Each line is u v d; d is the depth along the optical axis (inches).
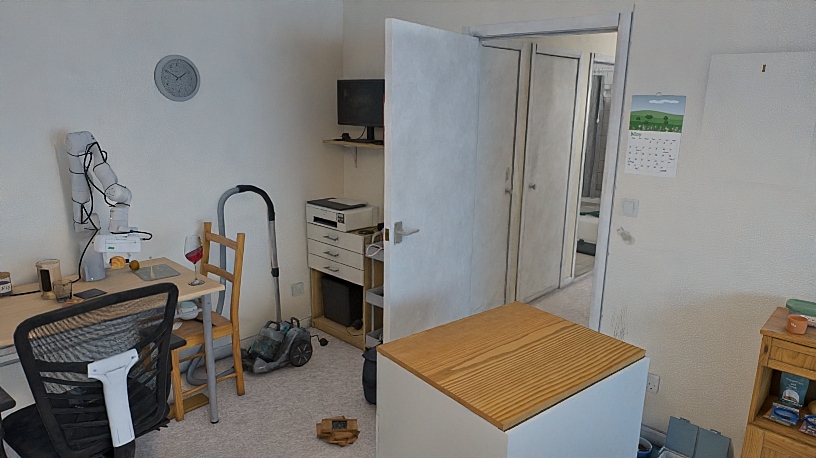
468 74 118.57
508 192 157.09
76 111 105.90
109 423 74.71
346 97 144.69
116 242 93.98
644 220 102.02
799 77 82.81
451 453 67.30
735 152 90.16
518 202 164.50
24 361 66.27
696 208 95.58
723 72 89.49
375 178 149.74
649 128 98.62
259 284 143.52
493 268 160.61
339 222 139.18
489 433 61.40
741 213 90.99
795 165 84.90
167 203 122.00
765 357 79.96
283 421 112.28
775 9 83.47
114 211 94.01
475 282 154.89
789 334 77.94
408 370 72.11
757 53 85.93
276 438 106.68
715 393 98.36
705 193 94.22
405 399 73.56
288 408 116.97
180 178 123.20
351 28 146.74
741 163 89.83
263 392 123.04
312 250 150.09
